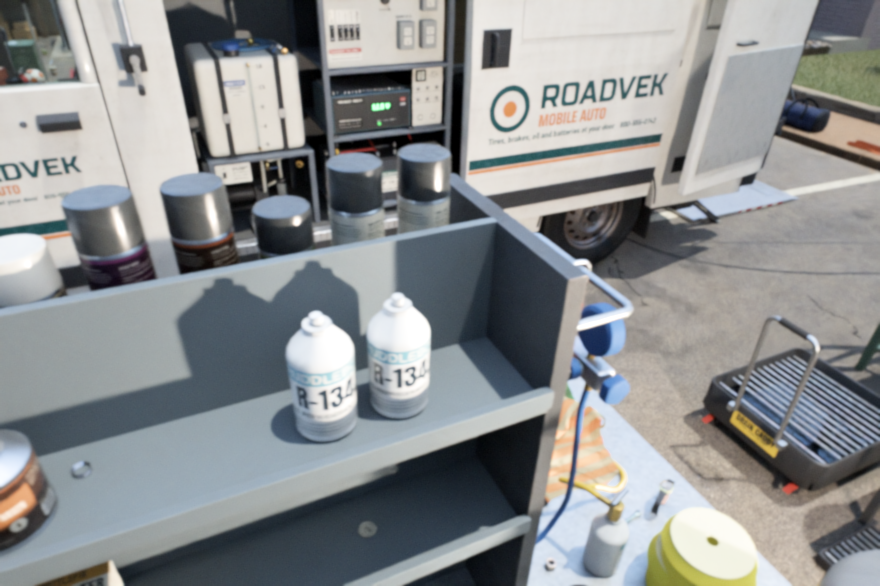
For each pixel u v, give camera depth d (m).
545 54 2.792
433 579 1.051
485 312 0.760
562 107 2.983
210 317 0.596
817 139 5.978
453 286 0.713
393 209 3.081
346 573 0.742
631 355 3.091
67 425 0.590
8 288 0.547
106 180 2.267
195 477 0.578
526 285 0.659
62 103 2.079
